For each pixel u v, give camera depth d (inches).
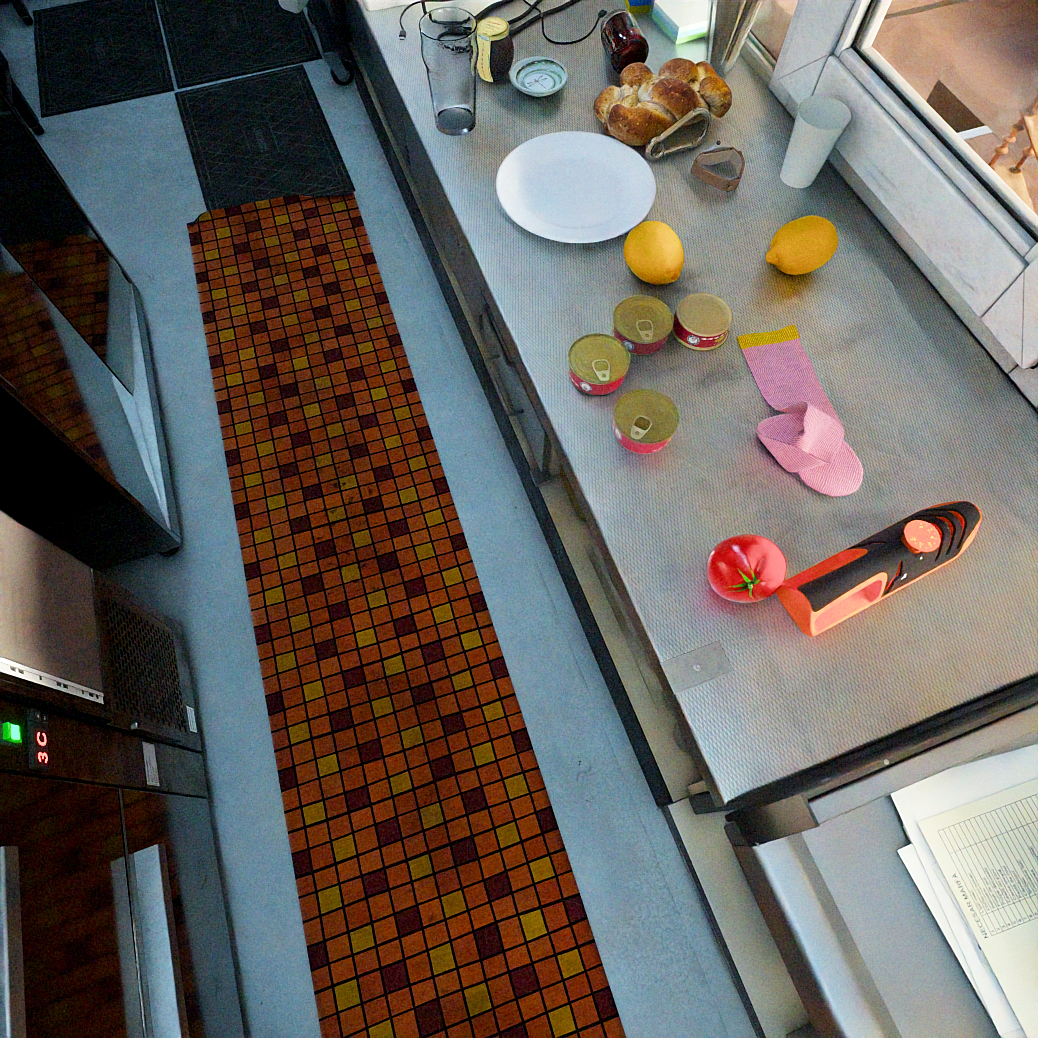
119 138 88.62
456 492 66.40
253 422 69.56
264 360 72.98
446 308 76.49
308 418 69.81
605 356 34.16
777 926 24.89
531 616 61.02
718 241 39.23
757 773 26.76
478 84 45.35
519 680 58.54
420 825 53.43
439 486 66.48
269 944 50.08
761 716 27.70
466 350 73.94
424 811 53.86
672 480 32.42
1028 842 26.22
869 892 26.03
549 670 58.93
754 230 39.63
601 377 33.54
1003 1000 24.08
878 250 39.00
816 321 36.70
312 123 89.88
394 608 61.09
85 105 91.21
